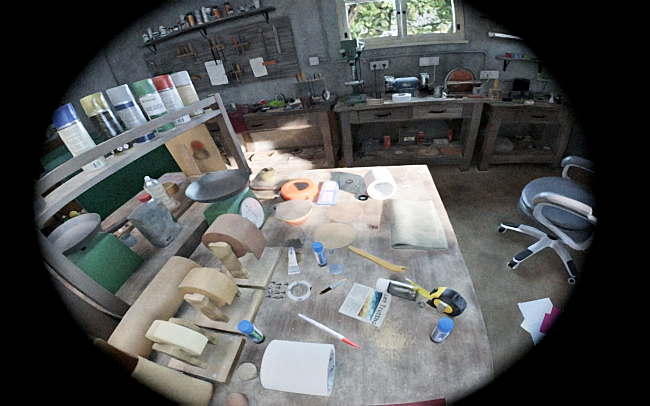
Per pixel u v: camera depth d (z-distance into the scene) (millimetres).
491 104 1864
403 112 2057
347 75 2374
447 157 2283
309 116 2192
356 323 496
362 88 2442
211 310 464
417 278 568
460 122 2417
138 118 643
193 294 457
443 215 747
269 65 2392
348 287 577
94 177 500
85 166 518
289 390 351
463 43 1961
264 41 2226
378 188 914
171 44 2364
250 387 404
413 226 713
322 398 375
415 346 433
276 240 762
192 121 839
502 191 1981
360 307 526
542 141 2305
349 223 781
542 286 1181
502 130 2460
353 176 1046
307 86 2519
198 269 473
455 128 2473
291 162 2693
